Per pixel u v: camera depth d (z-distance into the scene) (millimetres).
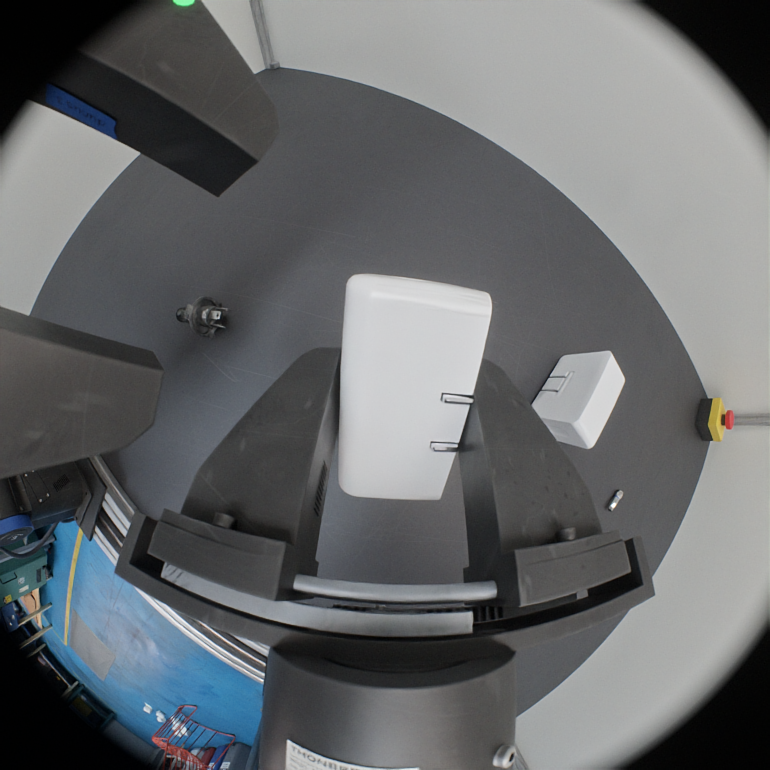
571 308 284
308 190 272
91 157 171
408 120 299
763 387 158
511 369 269
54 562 634
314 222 268
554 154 259
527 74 166
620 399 280
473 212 285
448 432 91
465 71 209
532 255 286
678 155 115
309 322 257
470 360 81
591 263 296
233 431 70
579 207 307
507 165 303
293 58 277
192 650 738
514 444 71
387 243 271
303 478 61
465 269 276
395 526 244
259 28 185
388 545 242
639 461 275
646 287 307
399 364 81
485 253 280
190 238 255
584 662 234
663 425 285
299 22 180
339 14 158
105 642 596
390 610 50
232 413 242
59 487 137
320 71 303
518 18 91
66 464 163
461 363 81
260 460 64
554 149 251
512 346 271
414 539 244
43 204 135
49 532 122
